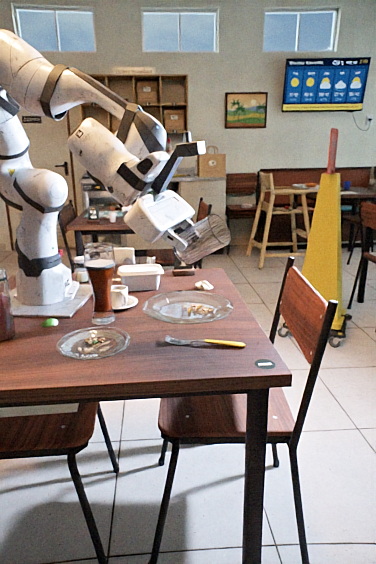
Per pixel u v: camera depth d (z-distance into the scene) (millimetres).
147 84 4658
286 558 1281
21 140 1097
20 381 843
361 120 5075
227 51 4768
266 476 1587
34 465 1659
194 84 4842
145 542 1331
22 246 1198
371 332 2798
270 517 1414
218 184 4609
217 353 944
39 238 1188
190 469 1626
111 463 1608
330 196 2485
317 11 4781
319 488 1530
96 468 1638
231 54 4779
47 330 1079
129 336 1036
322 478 1576
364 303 3314
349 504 1465
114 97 873
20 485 1563
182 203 883
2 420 1202
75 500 1492
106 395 836
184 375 854
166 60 4753
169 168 778
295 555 1291
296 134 5072
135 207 741
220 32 4710
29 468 1644
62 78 865
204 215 2933
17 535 1370
